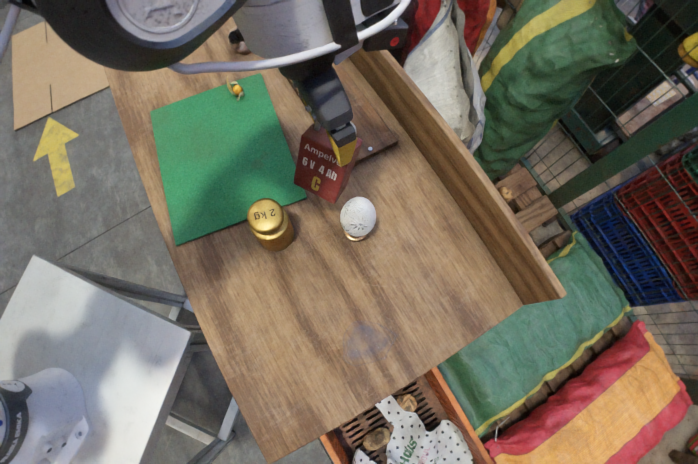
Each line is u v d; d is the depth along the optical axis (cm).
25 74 170.9
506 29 85.8
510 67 83.4
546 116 87.8
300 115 60.6
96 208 147.4
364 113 59.2
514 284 51.0
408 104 53.7
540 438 95.1
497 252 51.4
